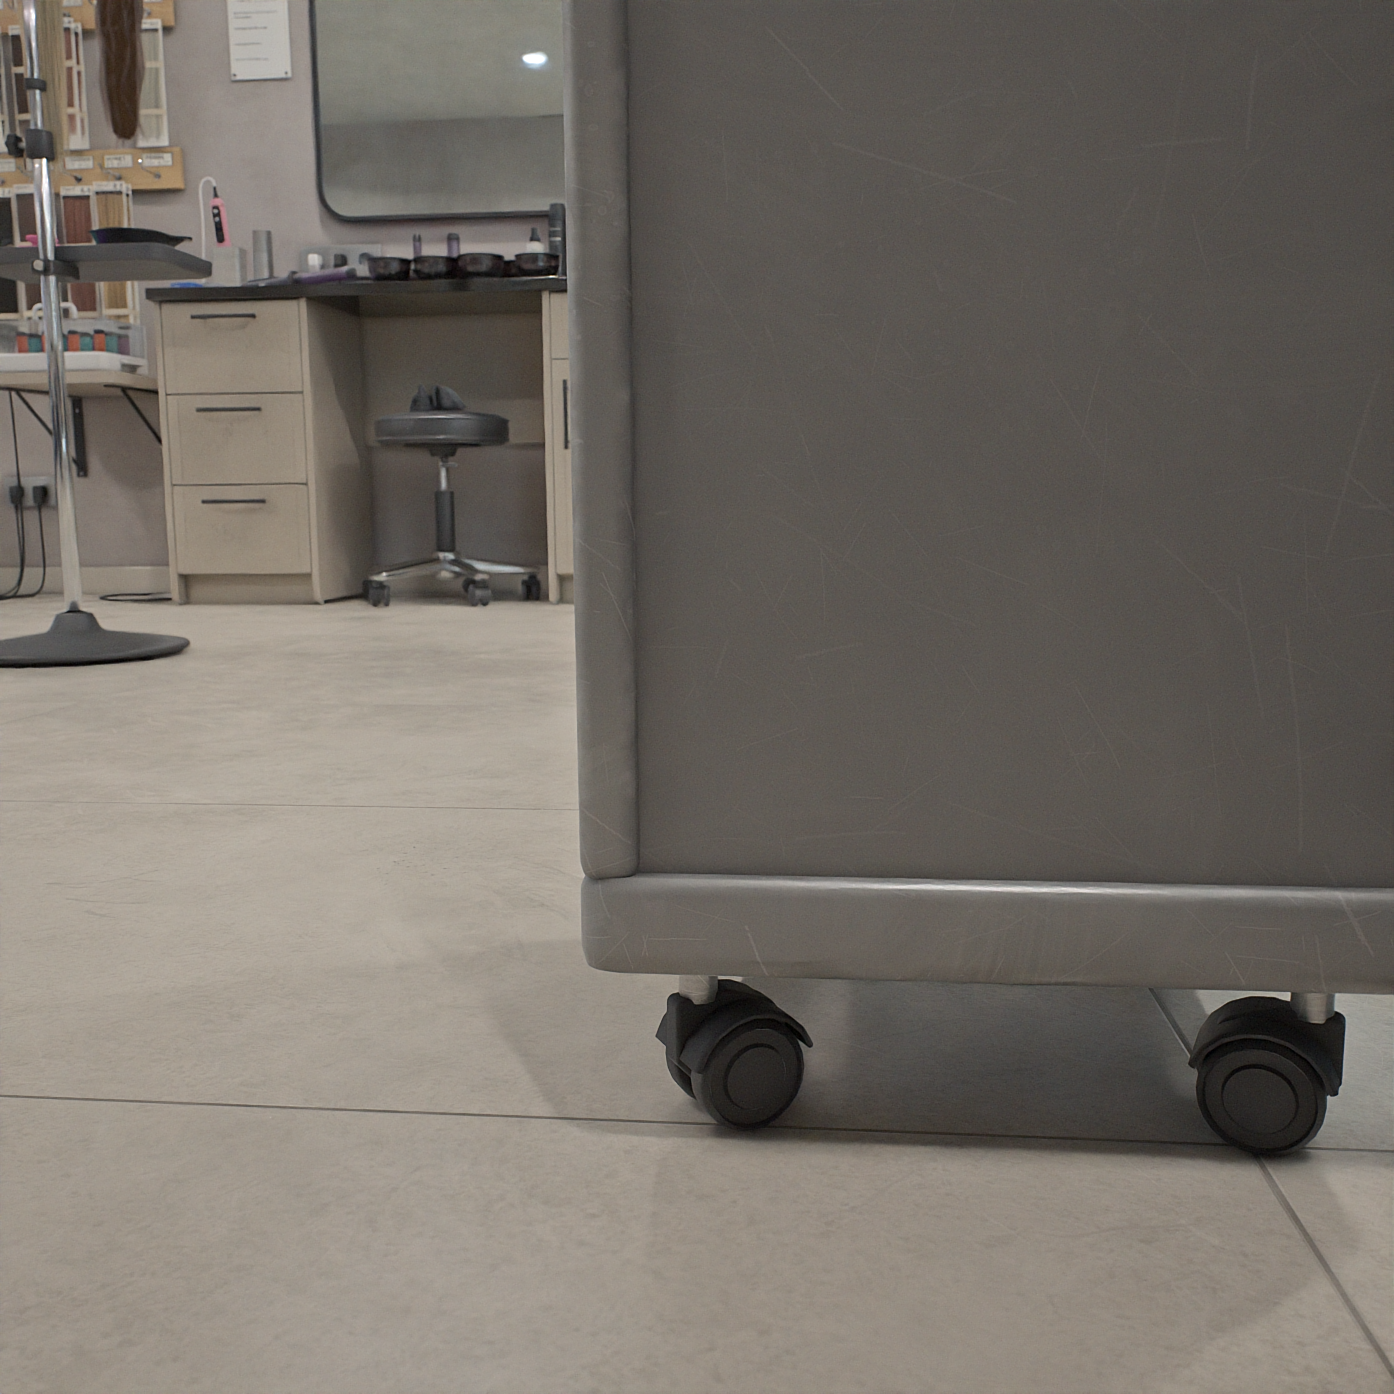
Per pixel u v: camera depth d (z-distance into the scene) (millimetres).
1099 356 507
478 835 1123
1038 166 500
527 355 3808
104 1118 614
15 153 2331
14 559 4098
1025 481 517
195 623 3082
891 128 503
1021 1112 612
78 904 941
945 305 511
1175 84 491
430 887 974
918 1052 678
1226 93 490
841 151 507
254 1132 599
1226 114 491
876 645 532
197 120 3850
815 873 548
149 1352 445
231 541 3562
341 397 3702
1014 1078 647
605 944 553
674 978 786
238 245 3889
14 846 1101
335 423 3659
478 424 3464
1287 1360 436
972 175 503
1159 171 496
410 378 3852
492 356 3818
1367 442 502
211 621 3129
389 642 2637
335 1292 478
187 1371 435
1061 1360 437
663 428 528
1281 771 522
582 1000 753
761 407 523
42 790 1313
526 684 2027
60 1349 447
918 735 535
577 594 536
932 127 502
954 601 526
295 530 3540
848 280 513
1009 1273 486
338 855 1064
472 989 771
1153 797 529
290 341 3469
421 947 844
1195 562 514
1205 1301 468
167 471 3553
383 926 886
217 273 3756
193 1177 560
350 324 3766
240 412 3510
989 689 530
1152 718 525
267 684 2053
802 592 532
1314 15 483
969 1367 434
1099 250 502
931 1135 591
